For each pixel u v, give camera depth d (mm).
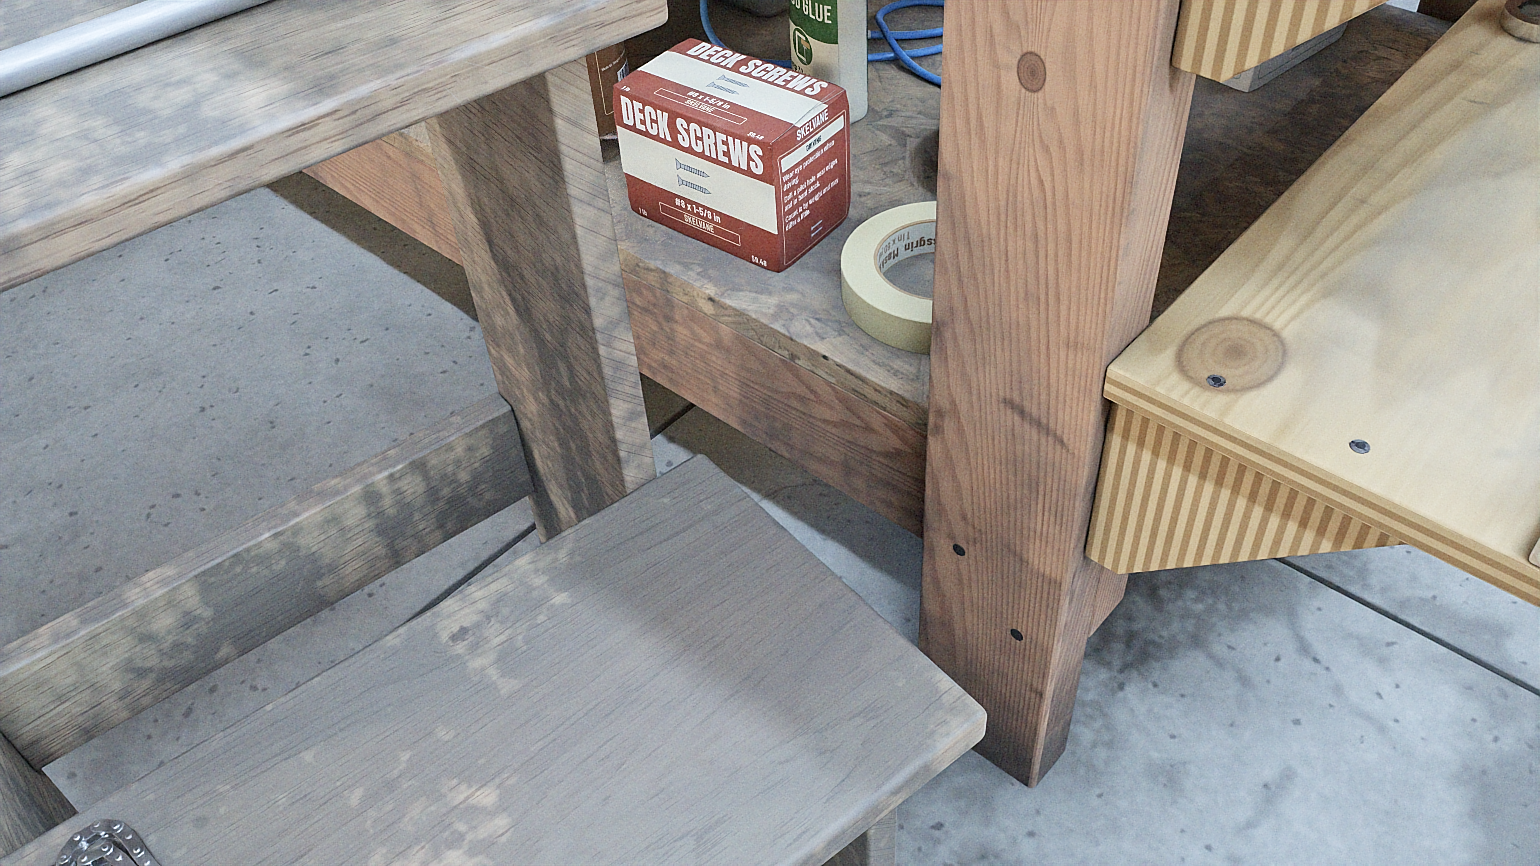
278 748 515
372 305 1135
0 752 579
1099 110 454
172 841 488
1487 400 496
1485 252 563
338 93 393
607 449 604
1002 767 766
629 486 609
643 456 604
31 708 607
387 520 688
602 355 551
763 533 586
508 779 500
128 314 1145
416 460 678
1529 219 579
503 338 655
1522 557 440
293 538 654
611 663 538
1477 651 813
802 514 929
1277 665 814
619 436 586
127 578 917
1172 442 535
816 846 475
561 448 665
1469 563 454
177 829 491
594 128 483
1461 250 565
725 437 991
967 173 514
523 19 421
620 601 561
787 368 753
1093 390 535
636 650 542
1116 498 578
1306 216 589
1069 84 456
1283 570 869
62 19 442
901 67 950
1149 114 443
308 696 533
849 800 486
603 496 645
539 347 613
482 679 535
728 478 613
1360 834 728
